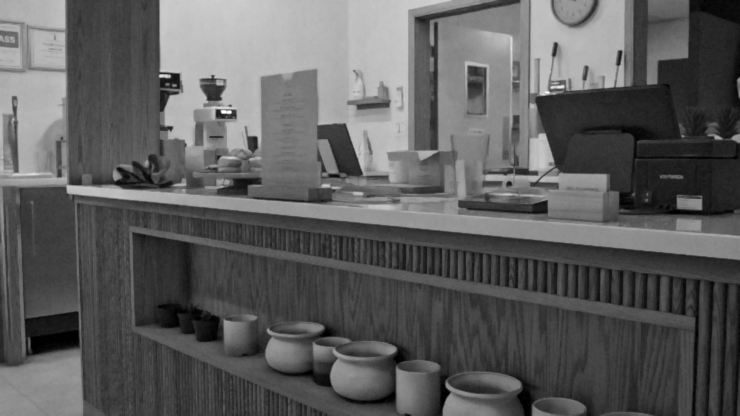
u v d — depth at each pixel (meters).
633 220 1.127
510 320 1.456
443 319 1.594
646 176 1.296
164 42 4.701
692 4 5.020
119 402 2.483
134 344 2.357
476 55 5.635
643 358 1.243
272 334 1.814
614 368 1.286
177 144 2.983
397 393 1.544
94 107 2.758
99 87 2.764
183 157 3.005
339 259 1.540
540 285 1.160
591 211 1.112
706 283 0.959
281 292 2.058
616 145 1.522
